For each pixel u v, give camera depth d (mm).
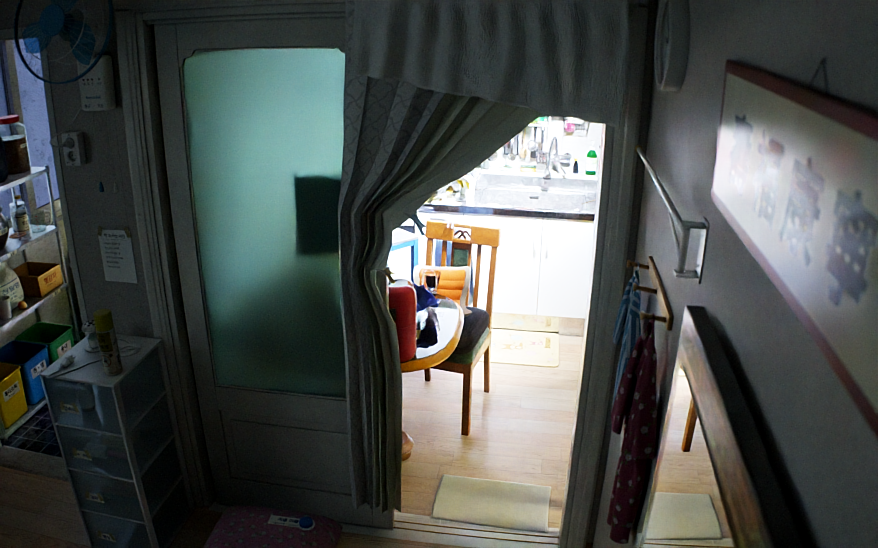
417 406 3751
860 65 607
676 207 1565
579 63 1941
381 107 2114
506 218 4226
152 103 2300
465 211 4235
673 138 1635
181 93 2285
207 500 2934
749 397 924
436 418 3645
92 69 2201
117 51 2228
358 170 2194
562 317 4486
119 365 2351
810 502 667
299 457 2791
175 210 2450
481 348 3528
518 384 3966
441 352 2816
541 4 1894
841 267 609
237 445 2823
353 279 2350
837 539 590
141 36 2191
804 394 722
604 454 2521
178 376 2692
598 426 2454
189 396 2735
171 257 2531
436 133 2122
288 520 2617
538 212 4164
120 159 2381
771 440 814
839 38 656
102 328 2270
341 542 2781
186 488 2856
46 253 3987
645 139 2074
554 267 4295
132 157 2347
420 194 2194
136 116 2291
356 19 2008
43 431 3404
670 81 1533
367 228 2283
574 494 2600
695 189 1370
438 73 2016
